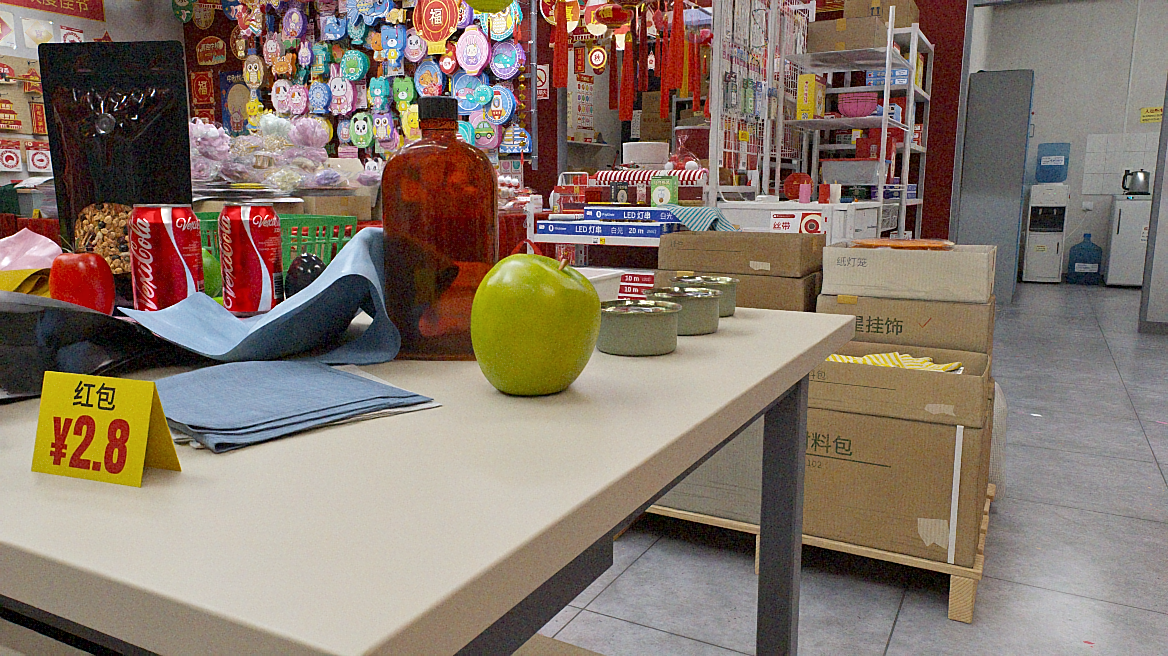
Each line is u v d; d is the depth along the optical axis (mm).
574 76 8447
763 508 951
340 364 669
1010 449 2957
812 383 1867
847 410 1839
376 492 392
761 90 4200
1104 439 3086
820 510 1897
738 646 1674
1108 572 2019
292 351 700
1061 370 4254
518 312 540
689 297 801
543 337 540
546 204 7283
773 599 961
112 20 8451
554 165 7193
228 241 883
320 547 333
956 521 1761
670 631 1728
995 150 6607
